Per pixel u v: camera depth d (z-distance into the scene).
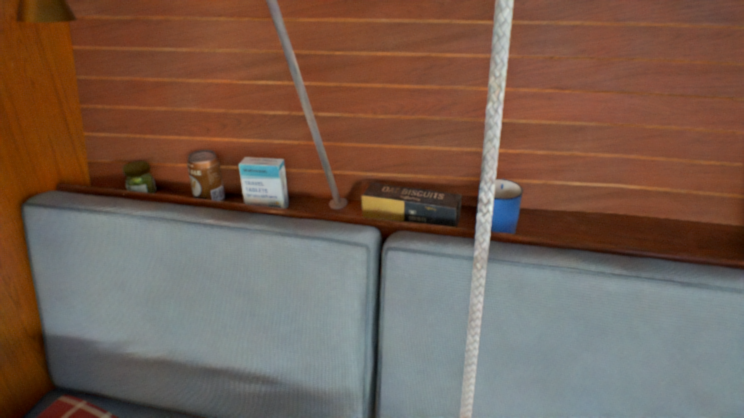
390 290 0.975
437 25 1.080
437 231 1.035
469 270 0.926
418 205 1.089
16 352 1.178
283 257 1.002
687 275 0.871
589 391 0.935
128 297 1.111
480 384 0.983
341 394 1.062
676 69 1.037
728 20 0.989
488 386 0.981
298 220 1.049
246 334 1.074
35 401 1.244
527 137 1.129
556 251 0.941
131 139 1.260
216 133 1.225
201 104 1.208
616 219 1.139
